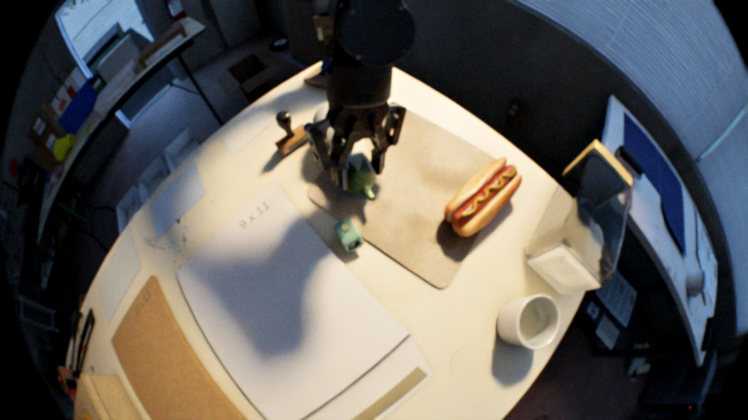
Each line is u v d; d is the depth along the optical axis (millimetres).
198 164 395
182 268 299
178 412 183
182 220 344
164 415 170
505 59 935
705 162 310
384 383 256
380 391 251
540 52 770
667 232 363
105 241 1126
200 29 751
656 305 816
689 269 303
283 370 251
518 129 1176
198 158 401
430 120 438
